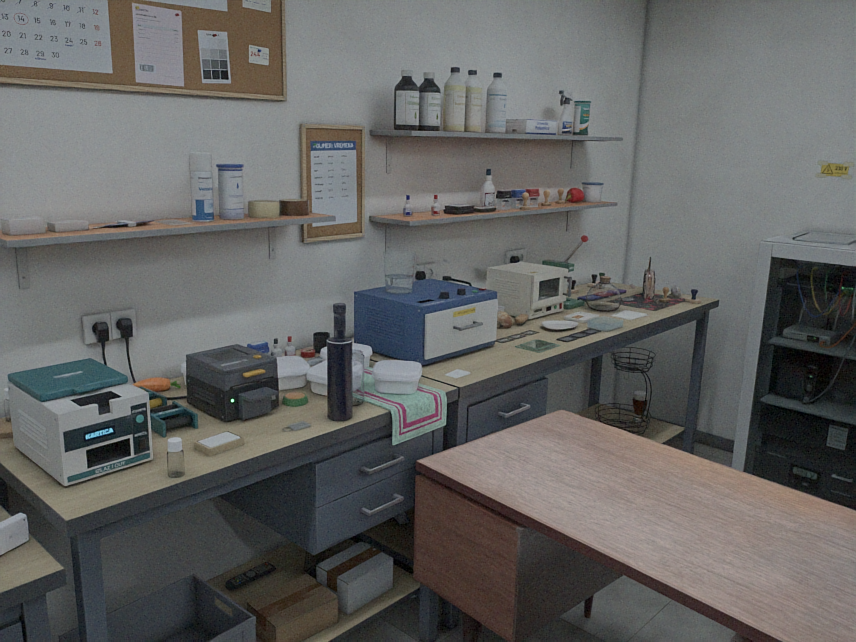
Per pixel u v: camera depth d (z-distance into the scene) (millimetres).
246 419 2033
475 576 2108
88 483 1644
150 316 2283
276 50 2429
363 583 2367
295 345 2713
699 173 4028
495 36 3216
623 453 2321
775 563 1728
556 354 2719
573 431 2488
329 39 2587
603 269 4235
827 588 1635
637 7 4012
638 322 3231
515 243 3582
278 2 2404
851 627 1504
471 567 2115
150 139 2186
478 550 2083
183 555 2520
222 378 1978
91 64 2019
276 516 2161
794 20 3598
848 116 3503
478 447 2341
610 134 4037
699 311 3593
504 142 3387
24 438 1751
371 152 2817
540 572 2046
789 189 3729
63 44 1959
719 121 3914
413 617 2652
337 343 1979
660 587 1651
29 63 1909
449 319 2565
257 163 2464
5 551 1544
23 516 1574
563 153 3744
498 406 2557
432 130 2819
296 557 2648
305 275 2691
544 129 3302
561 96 3463
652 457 2296
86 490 1612
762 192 3820
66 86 1979
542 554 2036
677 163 4103
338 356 1987
